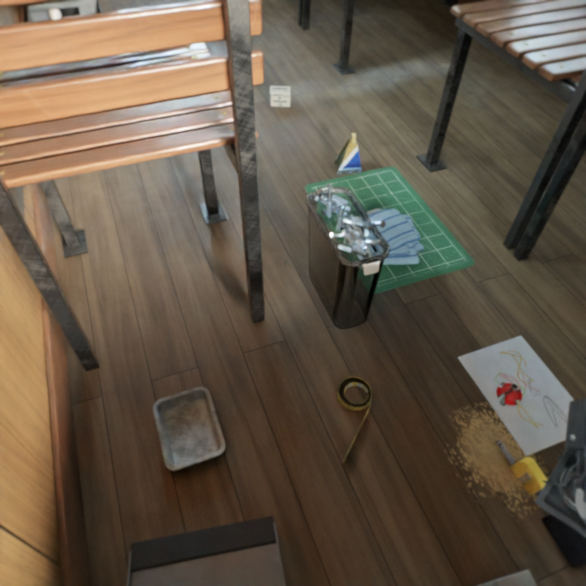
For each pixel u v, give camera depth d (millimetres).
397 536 857
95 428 976
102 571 816
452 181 1500
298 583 809
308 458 943
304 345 1109
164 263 1264
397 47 2086
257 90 1837
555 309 1186
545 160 1112
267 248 1304
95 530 856
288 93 1727
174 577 808
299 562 829
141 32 637
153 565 817
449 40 2138
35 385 845
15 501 631
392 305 1186
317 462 938
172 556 826
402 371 1069
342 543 848
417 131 1675
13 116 656
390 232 1304
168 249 1297
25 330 876
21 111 655
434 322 1155
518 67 1113
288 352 1096
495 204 1434
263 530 856
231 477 918
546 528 868
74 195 1433
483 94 1842
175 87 705
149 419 989
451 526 868
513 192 1471
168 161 1545
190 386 1038
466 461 944
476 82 1900
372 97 1816
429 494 903
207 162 1249
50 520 735
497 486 914
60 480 802
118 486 904
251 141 785
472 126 1700
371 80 1899
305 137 1642
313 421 992
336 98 1808
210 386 1039
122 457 939
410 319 1160
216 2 646
